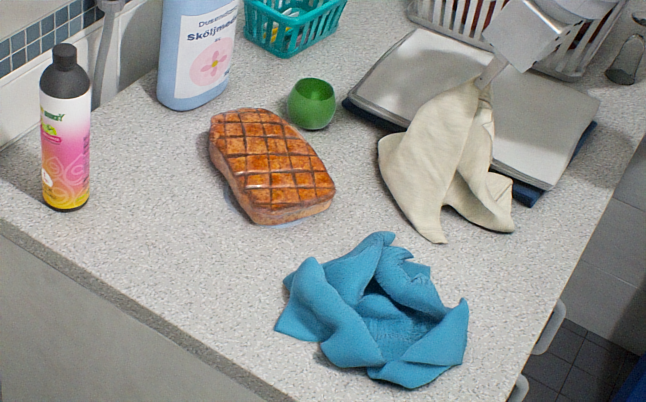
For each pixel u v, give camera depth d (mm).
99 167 1107
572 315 2220
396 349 933
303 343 939
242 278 997
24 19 1039
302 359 923
